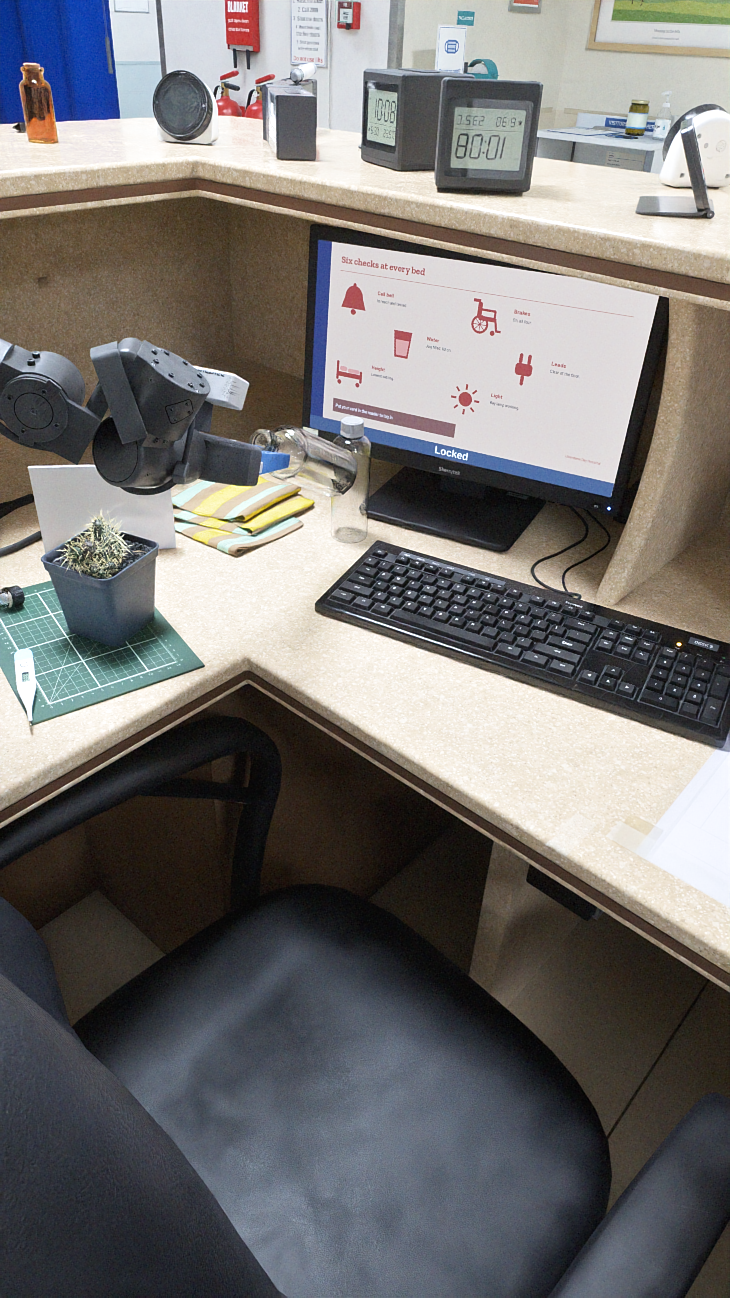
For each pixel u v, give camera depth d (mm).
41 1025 210
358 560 1039
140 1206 213
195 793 937
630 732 833
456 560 1089
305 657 911
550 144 4249
